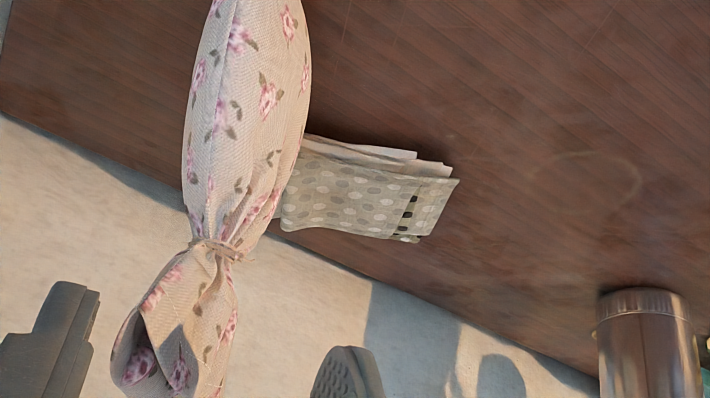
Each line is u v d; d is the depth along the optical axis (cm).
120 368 17.7
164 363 16.7
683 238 37.9
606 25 25.1
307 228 44.6
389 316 51.5
